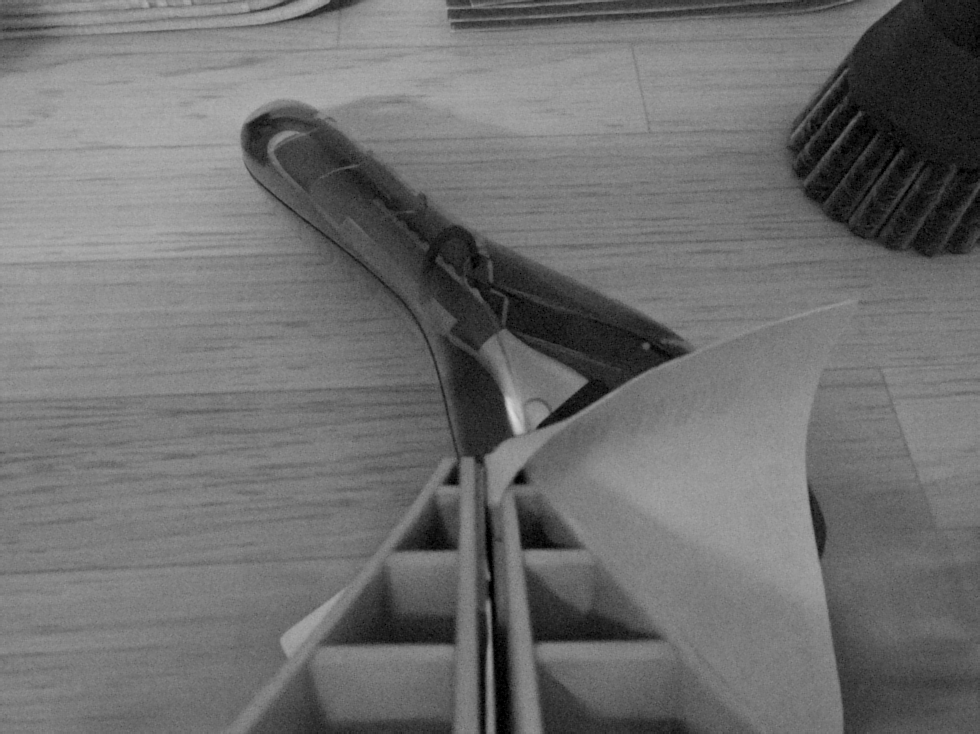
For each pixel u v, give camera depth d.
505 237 0.195
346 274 0.189
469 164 0.208
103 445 0.166
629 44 0.233
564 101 0.220
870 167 0.184
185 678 0.143
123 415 0.169
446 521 0.089
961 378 0.177
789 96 0.223
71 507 0.159
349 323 0.182
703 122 0.217
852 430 0.170
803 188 0.205
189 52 0.229
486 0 0.222
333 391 0.173
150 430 0.167
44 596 0.150
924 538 0.158
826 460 0.166
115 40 0.231
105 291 0.186
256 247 0.193
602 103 0.220
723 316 0.184
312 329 0.181
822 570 0.154
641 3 0.231
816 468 0.165
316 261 0.191
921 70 0.167
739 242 0.196
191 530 0.157
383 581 0.074
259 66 0.226
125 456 0.164
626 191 0.204
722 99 0.222
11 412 0.169
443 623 0.078
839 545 0.156
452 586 0.076
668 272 0.191
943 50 0.163
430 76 0.225
